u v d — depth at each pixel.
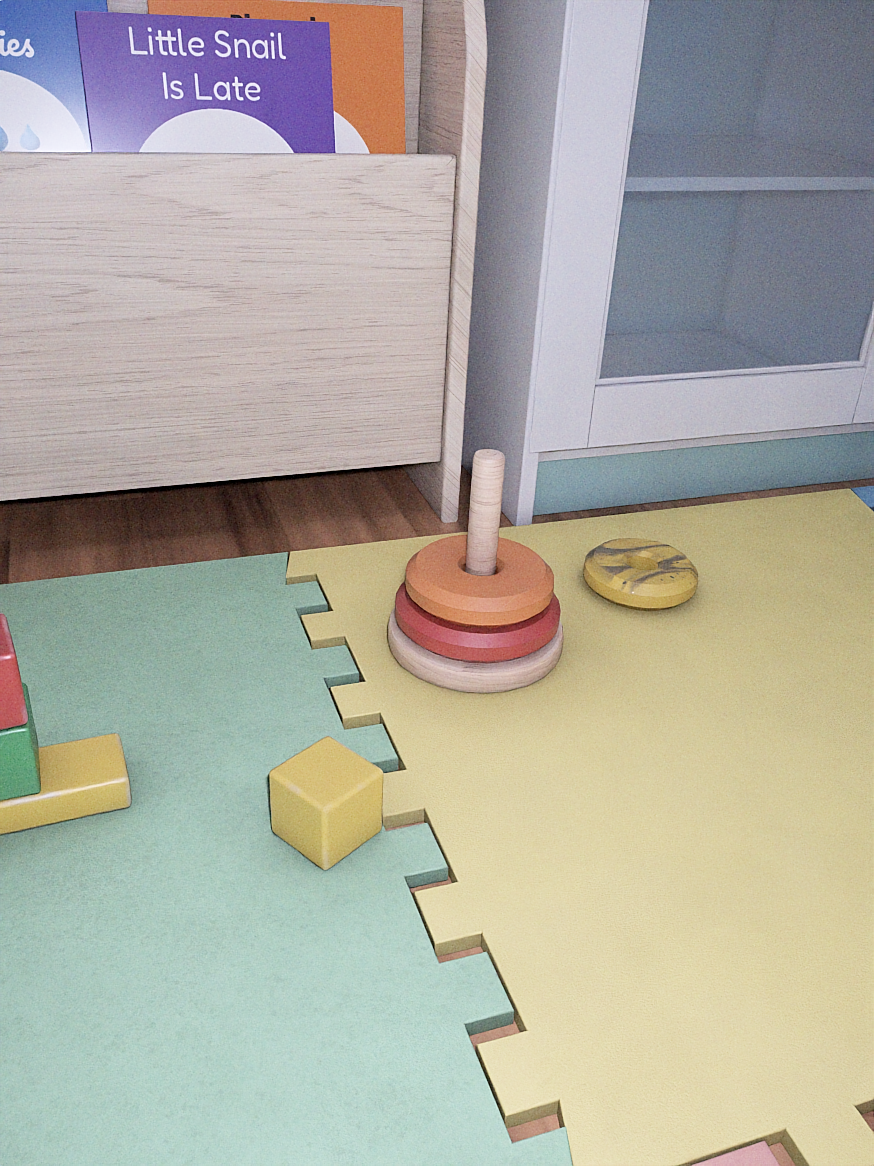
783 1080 0.401
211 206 0.659
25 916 0.451
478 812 0.523
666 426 0.818
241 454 0.749
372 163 0.678
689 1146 0.376
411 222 0.706
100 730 0.564
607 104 0.675
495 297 0.804
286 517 0.821
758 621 0.699
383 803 0.525
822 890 0.488
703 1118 0.385
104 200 0.637
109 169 0.629
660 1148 0.374
